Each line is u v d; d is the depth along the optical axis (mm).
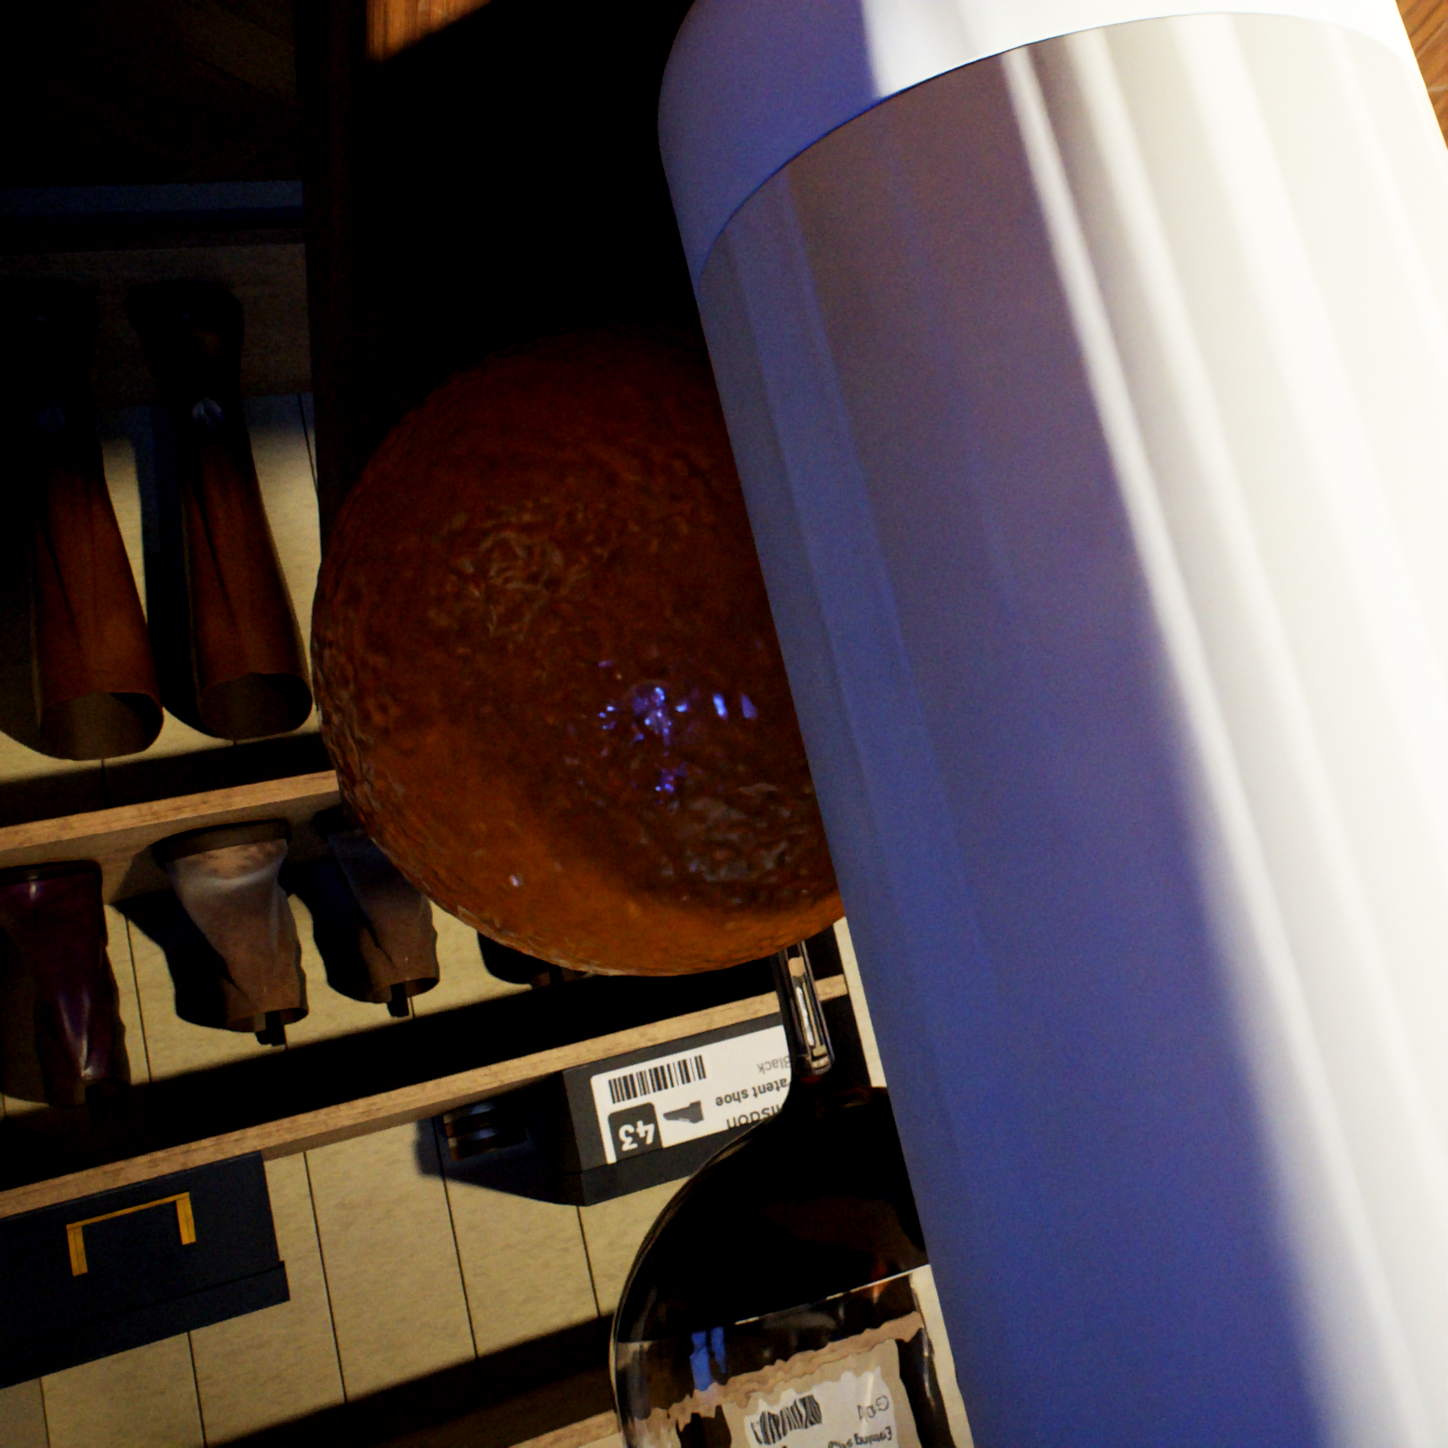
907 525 120
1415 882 109
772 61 129
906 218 121
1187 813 110
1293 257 120
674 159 143
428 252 172
